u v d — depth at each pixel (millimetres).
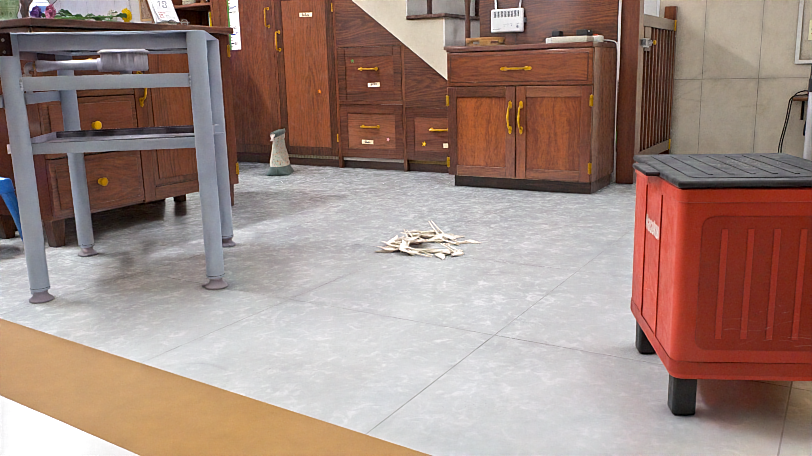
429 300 1916
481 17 3890
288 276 2177
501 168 3582
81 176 2439
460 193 3548
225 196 2536
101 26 2646
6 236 2788
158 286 2108
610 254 2333
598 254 2336
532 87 3422
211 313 1857
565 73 3328
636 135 3661
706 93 4258
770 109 4102
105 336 1712
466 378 1427
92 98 2665
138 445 104
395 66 4263
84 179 2450
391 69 4285
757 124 4151
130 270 2291
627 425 1225
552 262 2255
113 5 6694
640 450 1144
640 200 1455
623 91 3620
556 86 3361
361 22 4325
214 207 2023
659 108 4099
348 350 1587
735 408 1275
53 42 1904
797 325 1176
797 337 1180
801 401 1294
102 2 6763
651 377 1410
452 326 1718
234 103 4973
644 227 1408
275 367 1505
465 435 1206
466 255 2367
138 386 124
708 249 1166
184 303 1944
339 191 3702
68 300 1998
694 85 4283
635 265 1505
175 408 115
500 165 3589
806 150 1392
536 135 3463
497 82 3507
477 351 1562
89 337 1708
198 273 2236
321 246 2541
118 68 2108
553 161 3444
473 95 3585
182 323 1788
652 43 3828
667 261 1242
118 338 1696
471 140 3644
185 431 108
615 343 1587
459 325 1723
